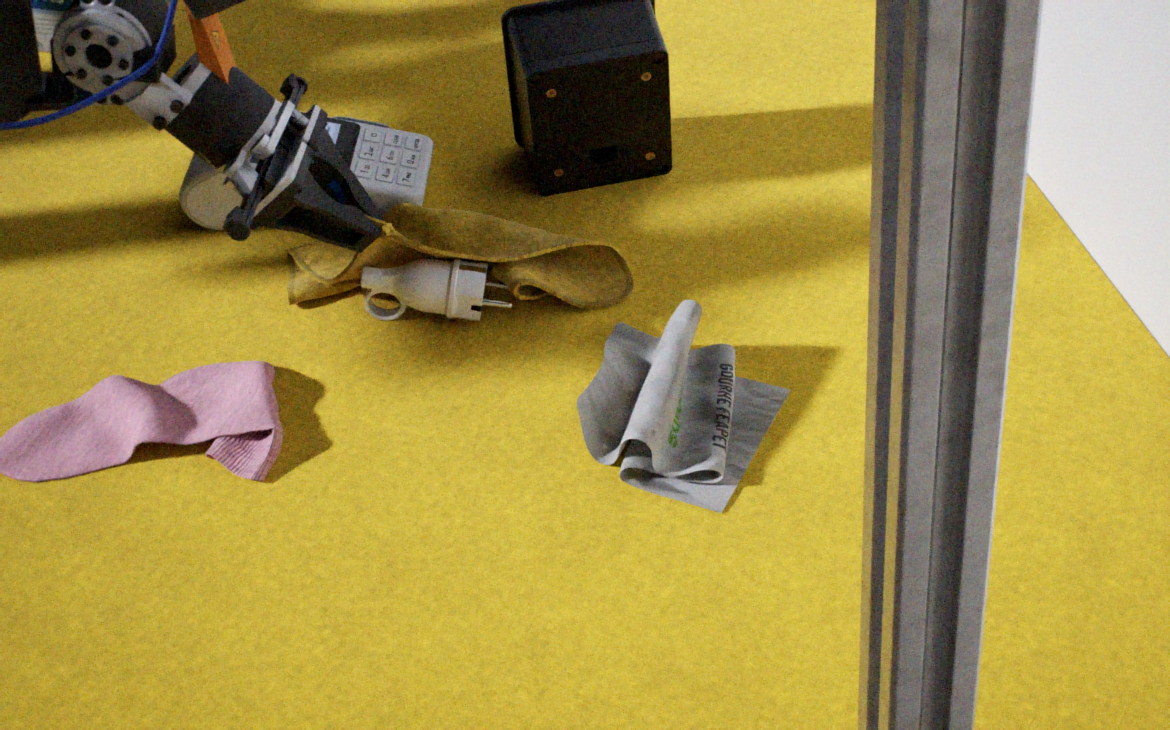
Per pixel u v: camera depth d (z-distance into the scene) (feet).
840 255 3.850
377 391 3.632
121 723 3.037
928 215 0.968
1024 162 0.961
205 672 3.107
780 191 4.043
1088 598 3.079
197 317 3.861
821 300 3.740
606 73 3.878
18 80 3.385
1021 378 3.512
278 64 4.633
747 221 3.967
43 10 4.675
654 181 4.110
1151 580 3.098
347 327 3.795
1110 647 2.995
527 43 3.900
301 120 3.598
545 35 3.915
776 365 3.597
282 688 3.067
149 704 3.063
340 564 3.276
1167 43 3.251
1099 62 3.541
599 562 3.230
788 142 4.187
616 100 3.938
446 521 3.338
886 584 1.183
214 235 4.084
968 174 0.976
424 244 3.902
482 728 2.970
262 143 3.463
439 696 3.027
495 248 3.826
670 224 3.981
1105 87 3.539
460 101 4.431
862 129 4.203
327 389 3.648
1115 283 3.692
